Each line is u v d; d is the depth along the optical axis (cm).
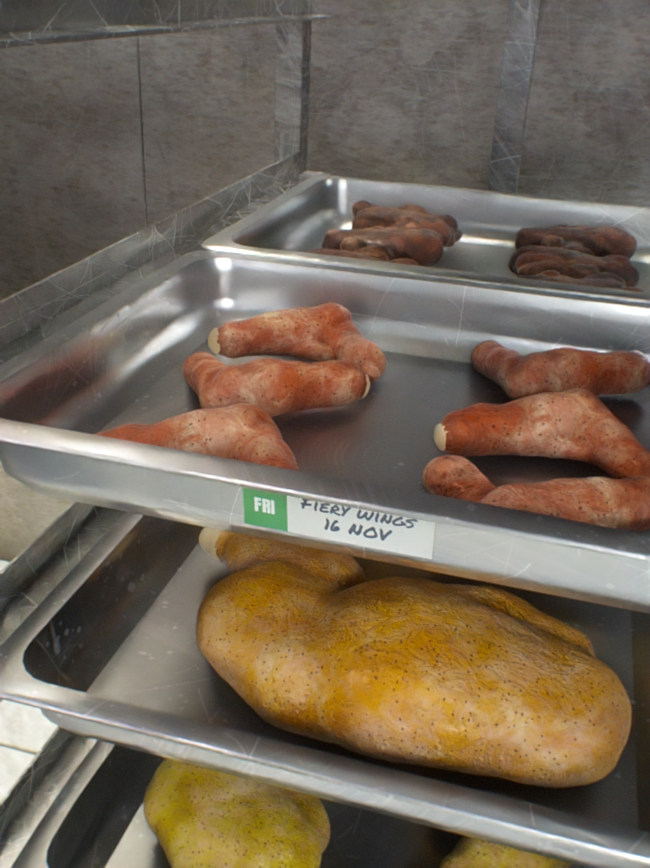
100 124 96.6
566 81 82.5
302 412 44.8
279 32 76.0
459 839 53.7
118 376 45.6
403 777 36.1
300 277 54.0
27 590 46.4
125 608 50.3
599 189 85.6
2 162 101.7
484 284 52.2
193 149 95.0
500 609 46.6
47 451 34.2
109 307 45.8
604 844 33.7
